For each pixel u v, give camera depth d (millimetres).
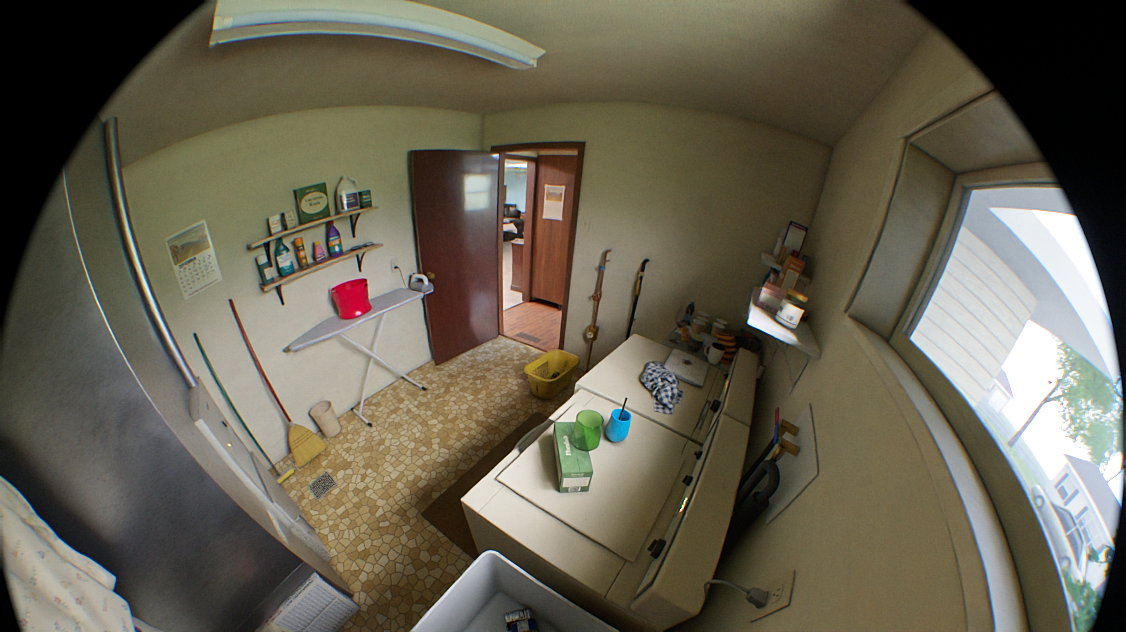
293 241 1281
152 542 372
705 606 700
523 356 3121
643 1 253
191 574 511
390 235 1879
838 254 658
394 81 777
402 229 1932
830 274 719
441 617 721
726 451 817
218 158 526
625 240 1985
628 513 837
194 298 874
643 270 1994
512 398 2620
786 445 610
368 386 2461
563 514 822
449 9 292
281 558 879
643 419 1151
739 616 491
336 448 2065
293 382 1792
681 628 763
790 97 533
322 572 1133
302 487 1779
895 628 143
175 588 446
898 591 163
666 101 1088
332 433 2123
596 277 2319
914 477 203
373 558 1531
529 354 3158
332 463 1962
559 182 2847
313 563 1104
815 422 574
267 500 997
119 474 263
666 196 1606
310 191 1105
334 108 870
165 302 706
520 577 798
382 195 1609
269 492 1066
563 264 3576
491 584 930
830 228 782
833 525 347
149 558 358
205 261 830
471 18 366
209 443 672
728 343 1492
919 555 156
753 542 640
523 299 4248
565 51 651
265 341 1457
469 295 2721
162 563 404
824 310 721
